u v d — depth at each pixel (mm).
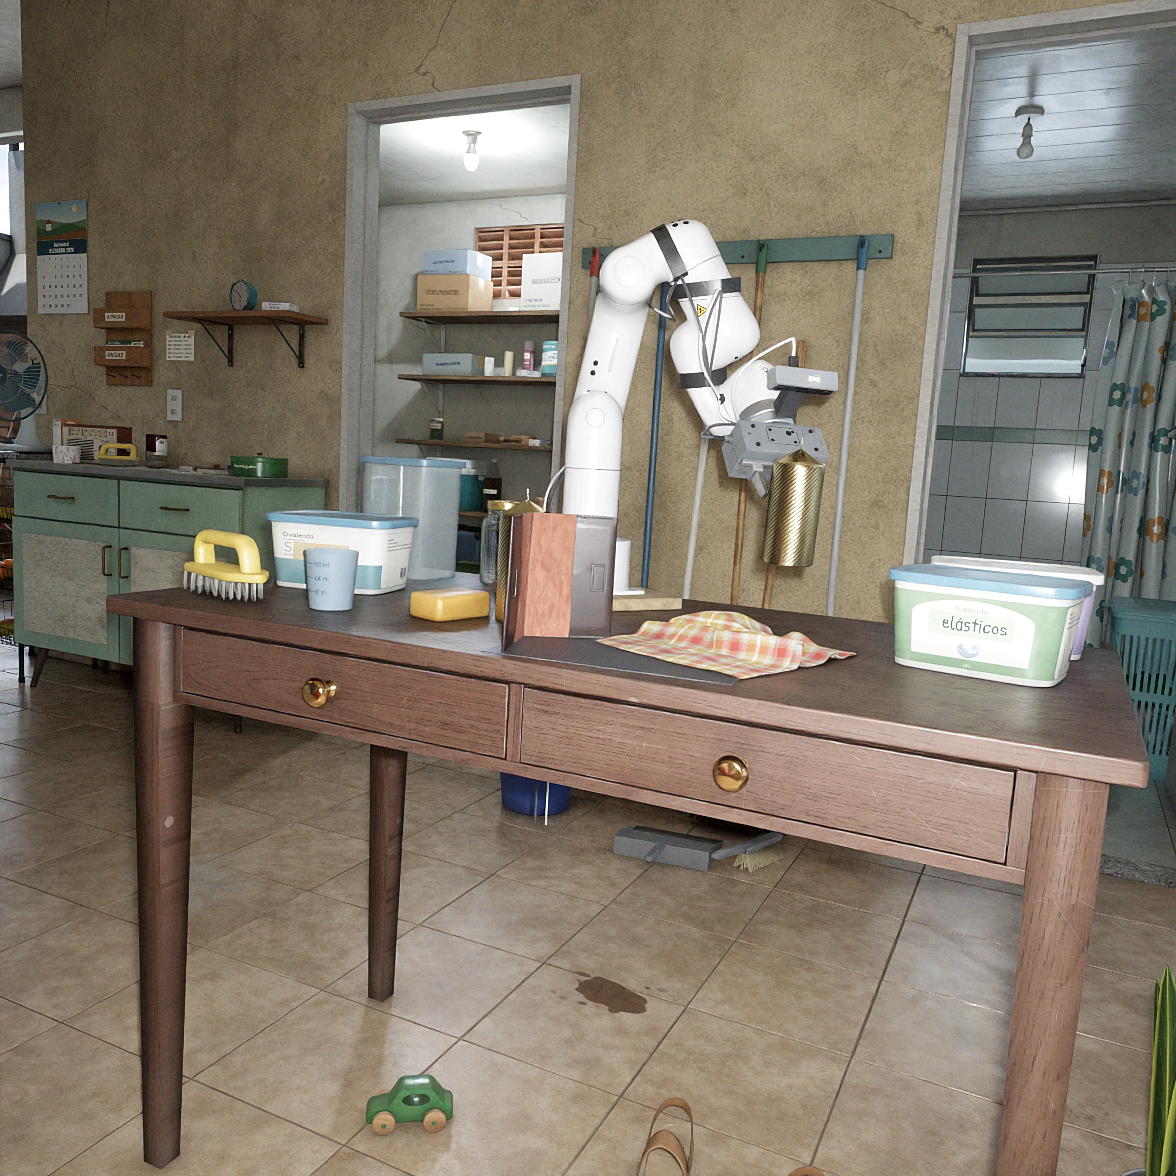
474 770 3094
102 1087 1504
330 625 1122
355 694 1127
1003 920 2252
